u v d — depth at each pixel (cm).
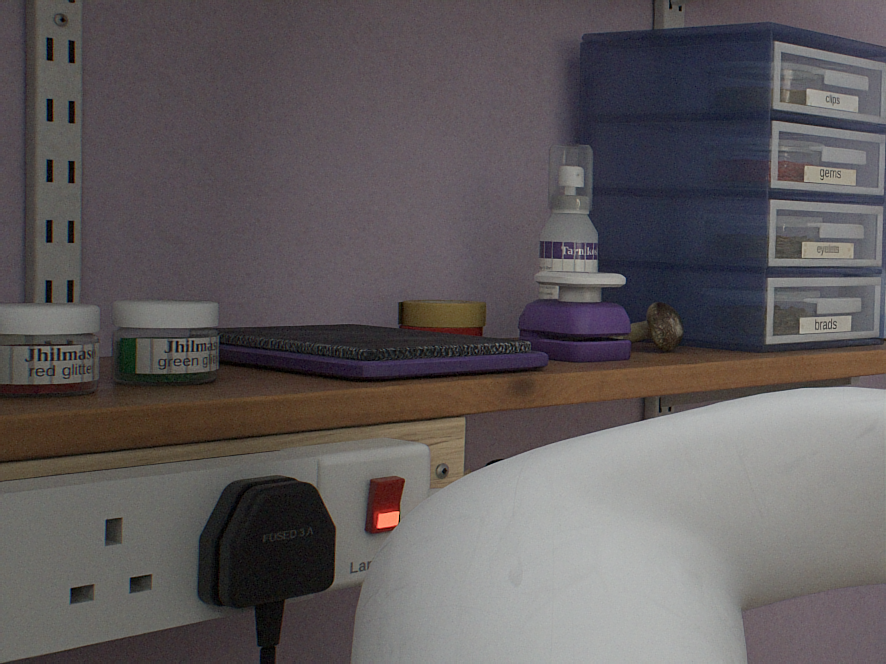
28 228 83.0
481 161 107.9
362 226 100.3
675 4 120.9
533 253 112.2
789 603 139.4
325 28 97.5
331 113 98.1
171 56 89.5
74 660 87.0
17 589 57.7
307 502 64.4
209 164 91.7
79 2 83.8
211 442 67.5
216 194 92.1
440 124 104.9
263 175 94.5
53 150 83.0
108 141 86.9
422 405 76.0
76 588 60.7
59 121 83.2
